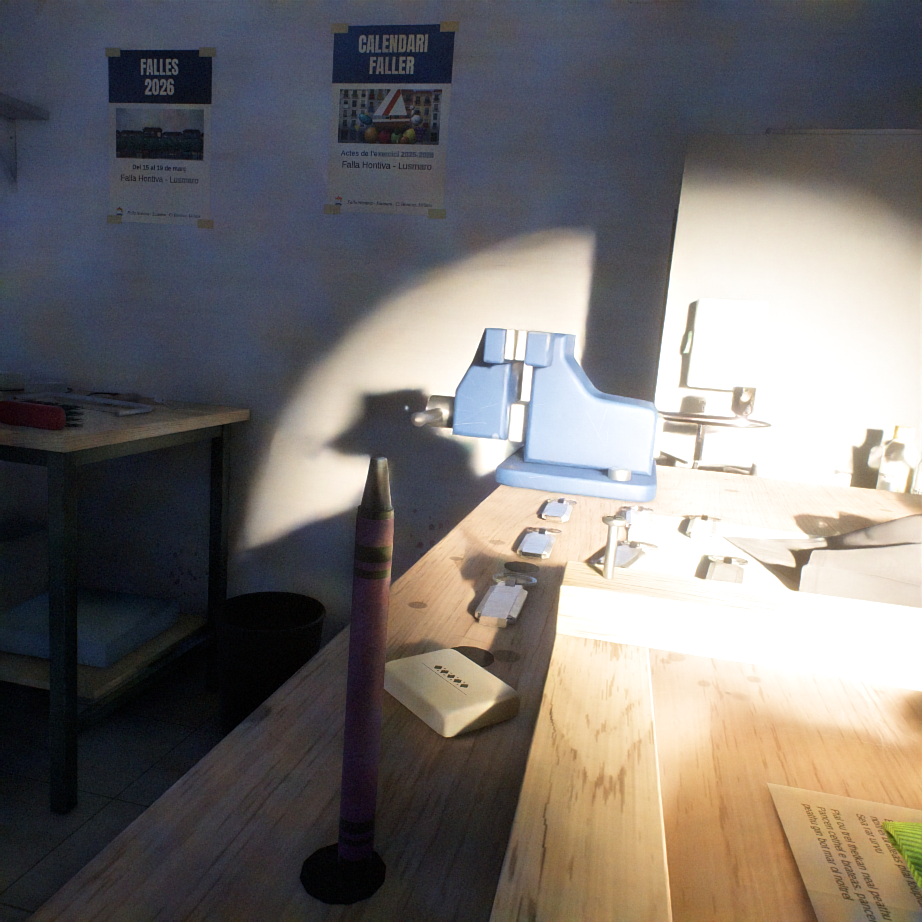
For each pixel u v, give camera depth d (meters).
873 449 1.033
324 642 2.045
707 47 1.613
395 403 1.897
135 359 2.061
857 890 0.173
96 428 1.482
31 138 2.041
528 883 0.143
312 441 1.968
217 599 2.016
